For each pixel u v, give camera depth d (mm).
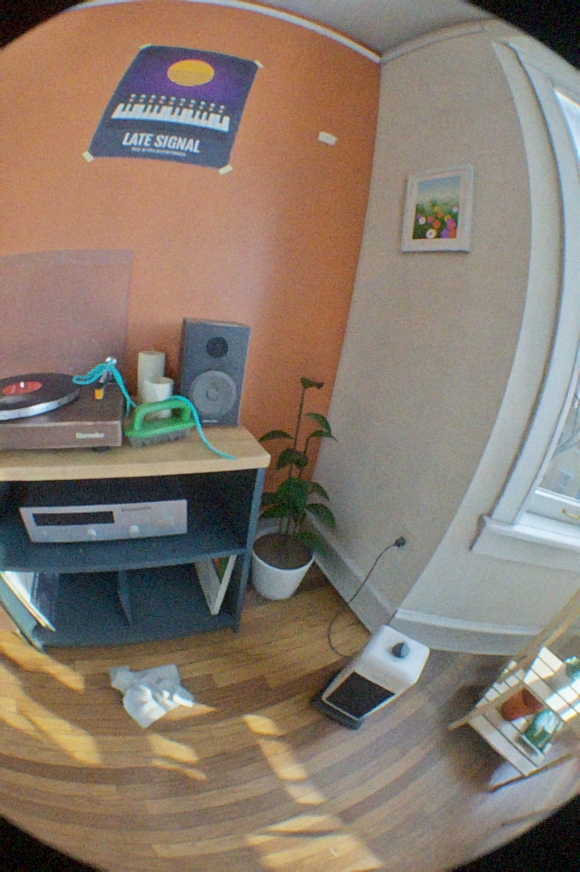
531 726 304
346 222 902
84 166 474
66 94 264
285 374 1070
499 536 648
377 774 388
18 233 476
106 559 574
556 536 568
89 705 477
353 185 838
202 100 489
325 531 1249
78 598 760
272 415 1119
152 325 800
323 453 1271
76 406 507
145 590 889
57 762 235
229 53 377
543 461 547
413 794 283
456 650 818
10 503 616
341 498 1163
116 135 459
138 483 693
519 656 614
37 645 543
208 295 835
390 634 566
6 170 334
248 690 683
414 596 822
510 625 723
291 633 921
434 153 564
